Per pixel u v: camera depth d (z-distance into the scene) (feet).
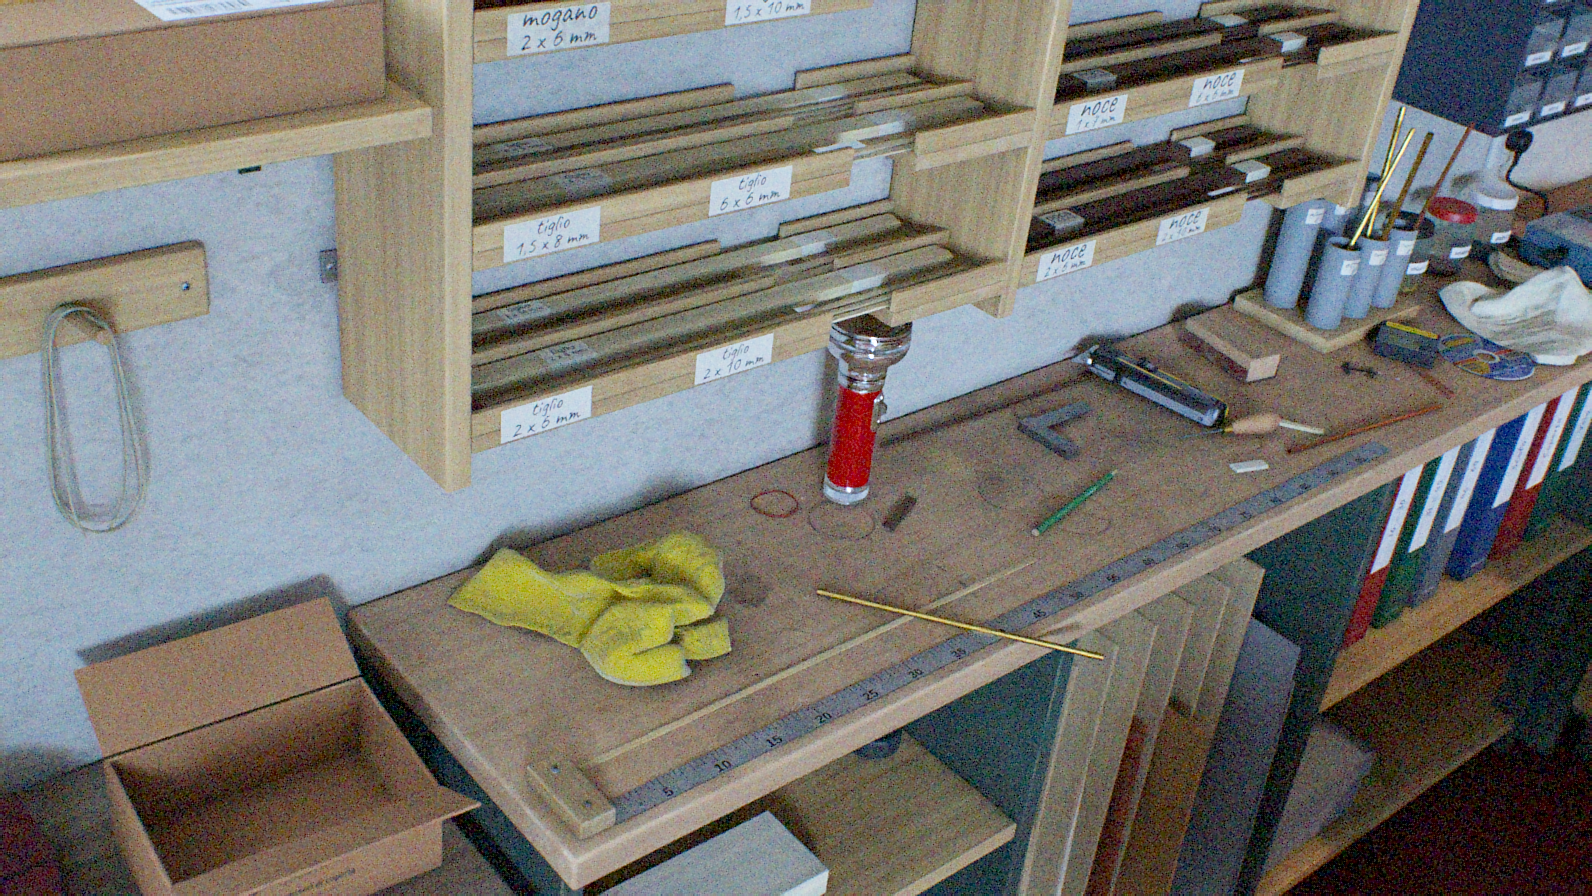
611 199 3.666
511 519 4.658
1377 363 6.358
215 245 3.674
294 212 3.765
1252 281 6.772
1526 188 7.789
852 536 4.954
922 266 4.730
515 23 3.292
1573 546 7.822
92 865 3.810
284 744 4.043
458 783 4.150
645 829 3.833
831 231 4.849
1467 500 7.038
